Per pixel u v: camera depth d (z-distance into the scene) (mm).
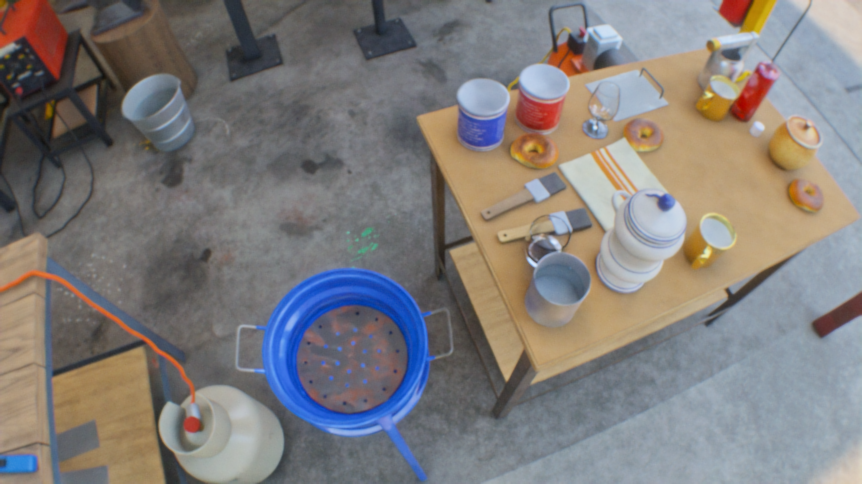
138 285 1920
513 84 2334
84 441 1392
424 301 1841
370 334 1167
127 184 2174
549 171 1079
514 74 2375
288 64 2486
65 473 1341
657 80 1211
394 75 2400
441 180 1382
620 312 922
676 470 1510
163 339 1626
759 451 1510
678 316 1543
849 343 1660
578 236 1002
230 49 2560
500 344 1533
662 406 1616
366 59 2463
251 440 1325
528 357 991
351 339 1163
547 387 1674
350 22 2629
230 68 2492
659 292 937
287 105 2340
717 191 1042
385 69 2424
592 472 1531
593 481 1517
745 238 984
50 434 861
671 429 1576
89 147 2313
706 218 920
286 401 1004
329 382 1117
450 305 1830
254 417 1364
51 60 1858
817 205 987
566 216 1012
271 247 1974
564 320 893
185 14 2806
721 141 1111
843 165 2077
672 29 2549
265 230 2012
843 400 1557
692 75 1221
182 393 1706
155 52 2095
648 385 1654
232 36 2644
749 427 1553
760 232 989
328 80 2407
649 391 1644
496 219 1027
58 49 1942
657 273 873
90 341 1809
